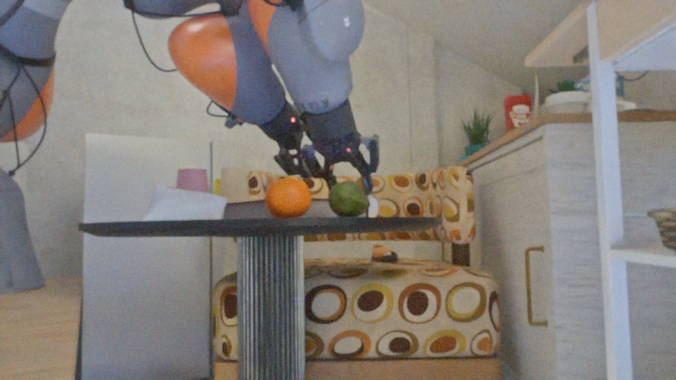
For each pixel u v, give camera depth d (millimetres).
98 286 1535
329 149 766
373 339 1134
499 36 1906
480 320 1131
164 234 659
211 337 1691
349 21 616
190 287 1657
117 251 1566
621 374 612
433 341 1131
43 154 2293
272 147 2255
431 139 2201
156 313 1604
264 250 900
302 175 942
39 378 339
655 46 566
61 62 2322
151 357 1587
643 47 577
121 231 675
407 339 1132
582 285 953
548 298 999
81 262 2249
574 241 960
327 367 1137
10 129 884
